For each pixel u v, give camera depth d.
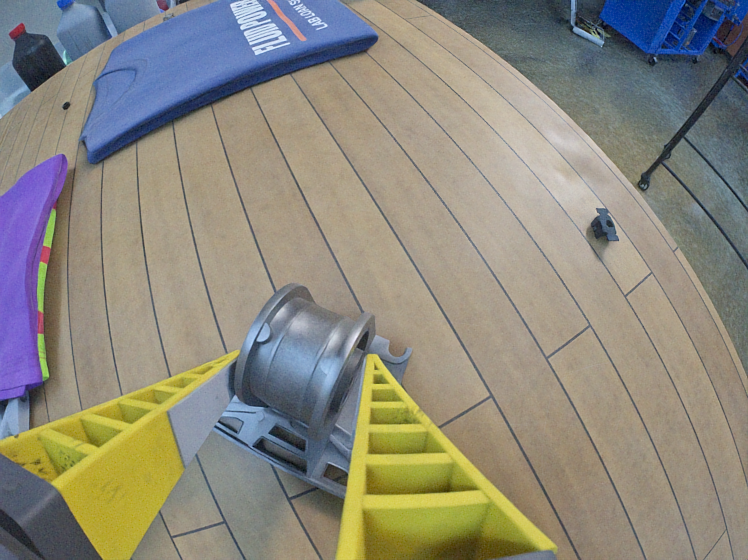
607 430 0.161
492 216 0.220
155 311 0.193
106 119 0.264
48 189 0.208
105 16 0.628
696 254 1.226
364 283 0.201
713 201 1.379
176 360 0.181
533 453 0.159
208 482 0.153
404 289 0.199
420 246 0.210
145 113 0.250
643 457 0.152
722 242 1.261
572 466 0.155
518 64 1.765
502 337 0.187
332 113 0.262
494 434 0.165
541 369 0.179
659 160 1.188
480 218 0.219
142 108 0.260
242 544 0.139
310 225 0.217
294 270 0.204
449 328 0.189
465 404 0.172
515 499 0.149
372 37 0.293
